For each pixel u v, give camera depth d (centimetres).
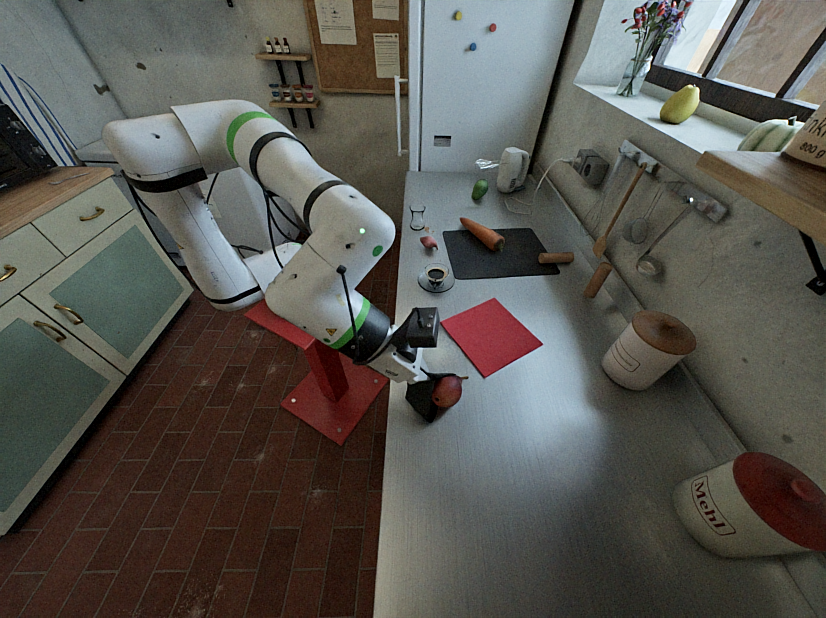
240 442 140.2
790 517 39.4
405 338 51.5
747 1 77.6
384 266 235.1
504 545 49.3
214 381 161.7
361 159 226.9
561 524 51.5
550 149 140.6
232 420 147.3
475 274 97.4
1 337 105.1
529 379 71.2
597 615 43.9
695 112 90.2
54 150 162.2
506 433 62.1
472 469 57.1
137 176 55.3
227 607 102.5
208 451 137.0
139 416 147.4
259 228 200.6
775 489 41.5
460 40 121.0
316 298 44.0
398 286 92.8
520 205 132.3
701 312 65.3
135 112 203.5
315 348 119.2
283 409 151.9
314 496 125.9
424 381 62.5
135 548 112.6
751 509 41.2
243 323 190.6
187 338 181.2
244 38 176.6
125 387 157.0
